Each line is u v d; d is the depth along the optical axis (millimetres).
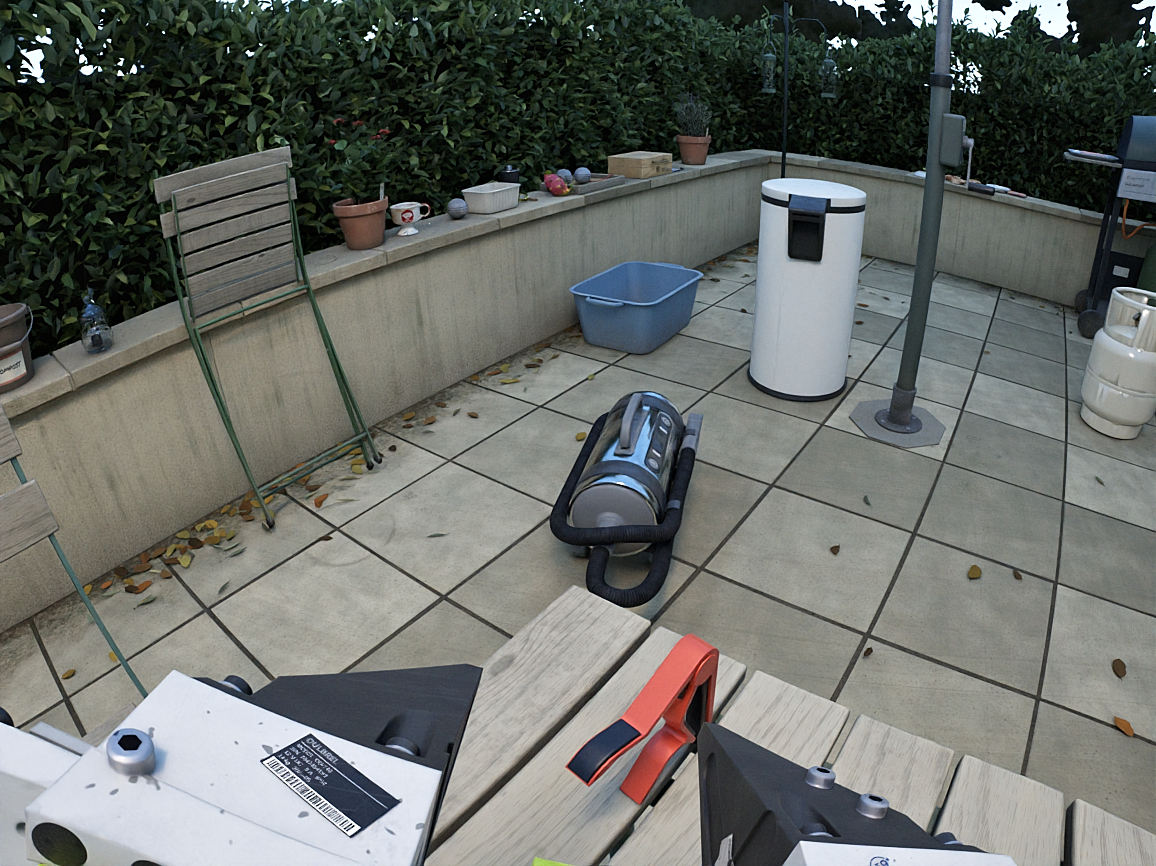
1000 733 1028
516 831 287
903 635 1287
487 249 2346
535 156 2982
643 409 1641
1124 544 1442
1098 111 2927
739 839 105
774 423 2094
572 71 2986
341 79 2023
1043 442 1927
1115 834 246
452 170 2692
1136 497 1616
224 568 1536
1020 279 3341
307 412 1933
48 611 1351
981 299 3218
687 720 321
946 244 3559
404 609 1427
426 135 2632
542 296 2665
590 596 433
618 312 2519
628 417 1475
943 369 2432
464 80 2459
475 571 1539
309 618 1395
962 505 1665
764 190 2028
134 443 1496
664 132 3812
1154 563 1363
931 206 1700
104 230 1559
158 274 1759
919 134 3823
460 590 1480
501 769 320
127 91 1610
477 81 2525
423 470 1918
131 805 58
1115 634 1184
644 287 2958
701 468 1887
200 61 1659
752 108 4375
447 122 2543
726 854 107
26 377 1247
